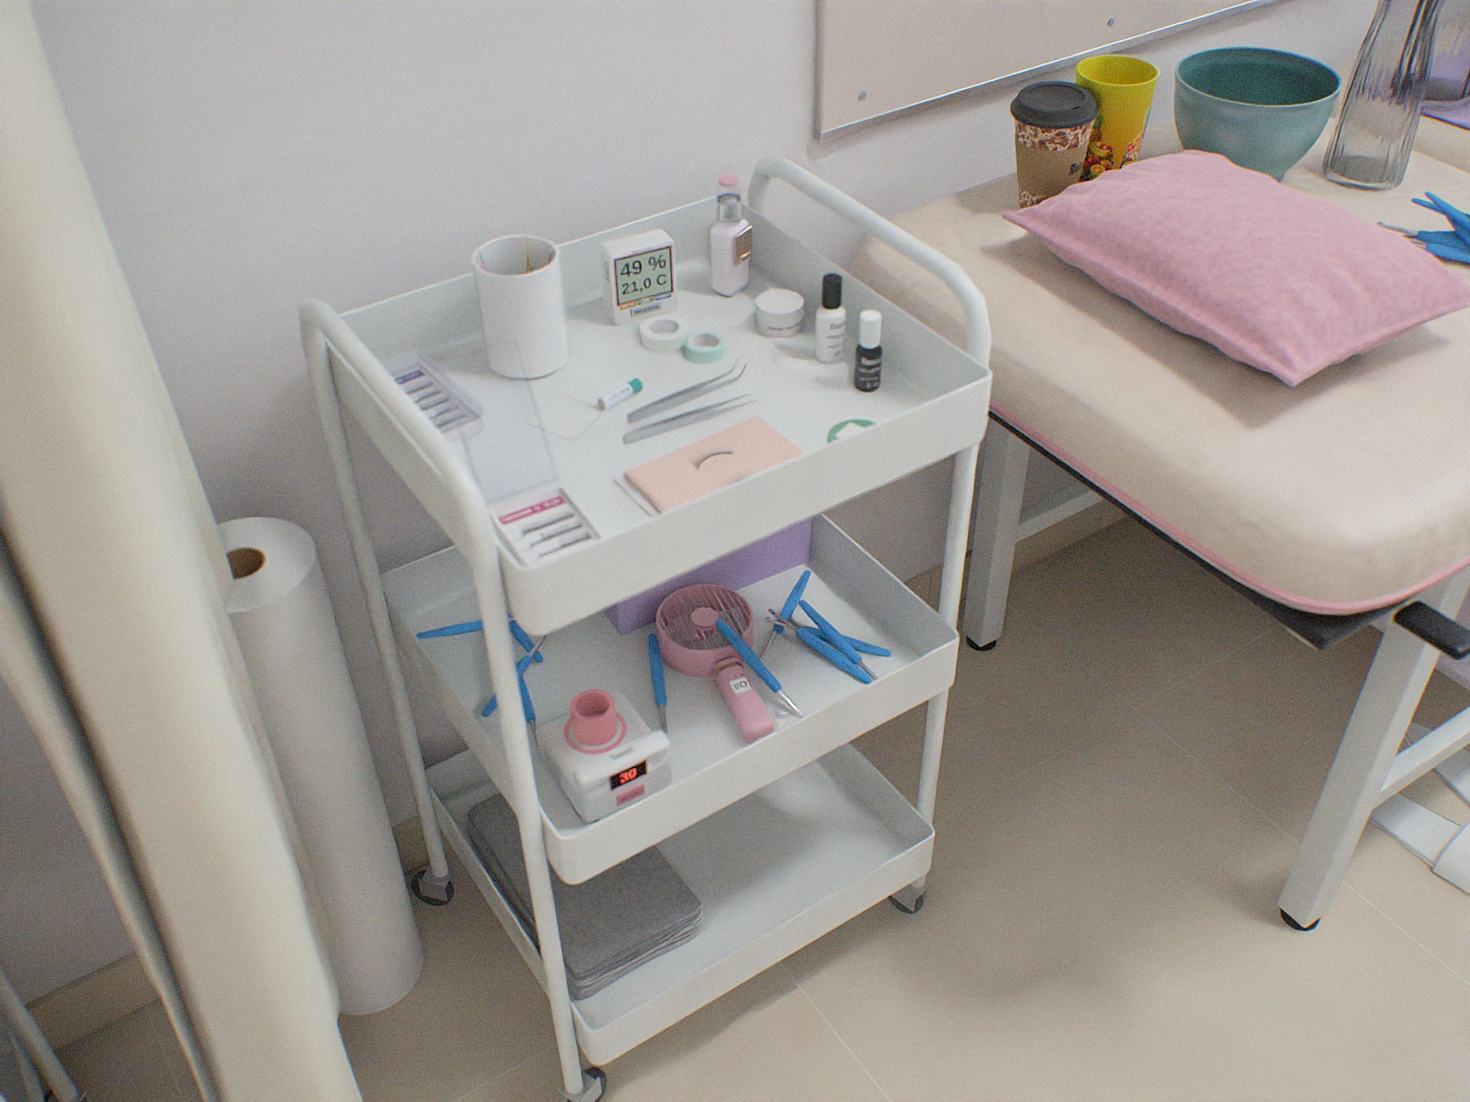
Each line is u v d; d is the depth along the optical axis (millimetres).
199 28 1031
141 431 726
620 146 1288
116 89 1021
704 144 1339
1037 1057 1469
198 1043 1094
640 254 1232
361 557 1273
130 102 1032
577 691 1312
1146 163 1336
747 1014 1512
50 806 1332
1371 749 1384
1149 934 1580
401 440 1056
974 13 1423
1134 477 1168
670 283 1264
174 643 777
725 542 1018
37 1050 1322
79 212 658
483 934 1594
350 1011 1512
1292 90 1488
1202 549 1126
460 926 1602
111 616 743
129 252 1091
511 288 1142
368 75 1120
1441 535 1081
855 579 1399
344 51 1099
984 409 1106
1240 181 1289
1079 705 1846
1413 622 1116
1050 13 1482
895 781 1754
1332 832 1472
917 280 1352
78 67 1000
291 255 1167
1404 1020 1495
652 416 1160
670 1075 1460
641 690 1311
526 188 1257
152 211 1083
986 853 1668
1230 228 1207
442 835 1653
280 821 1101
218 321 1162
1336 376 1203
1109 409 1186
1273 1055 1467
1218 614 1974
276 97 1089
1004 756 1782
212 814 855
